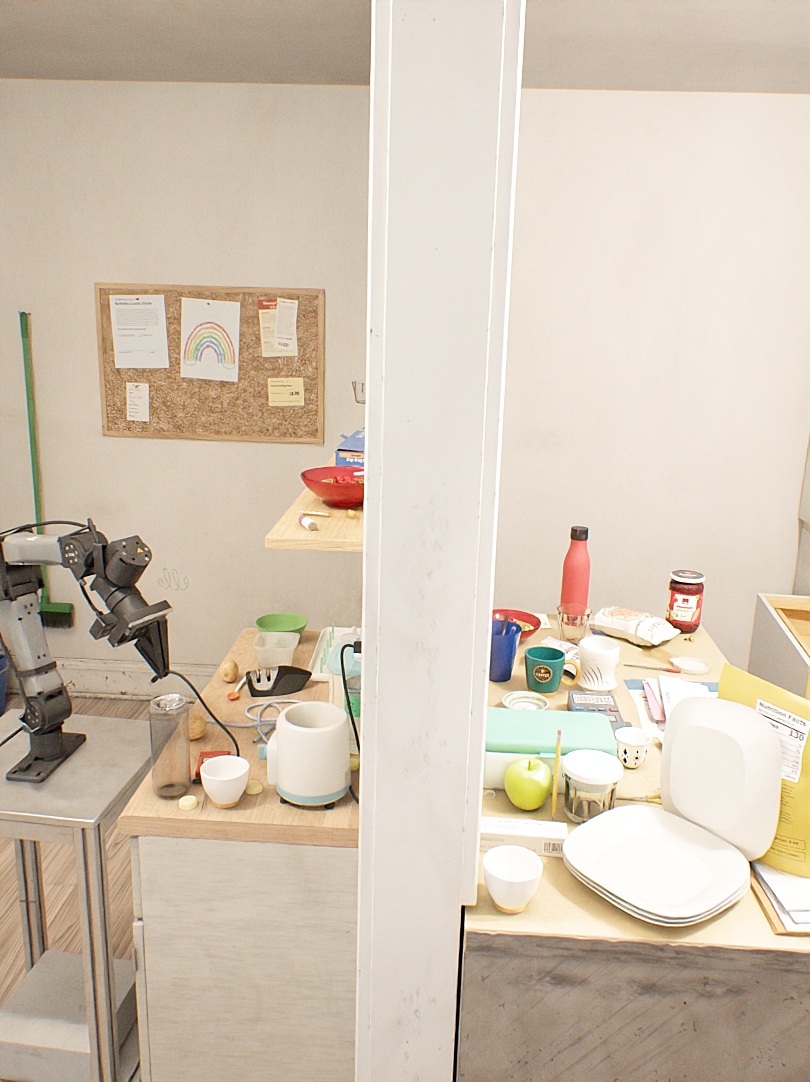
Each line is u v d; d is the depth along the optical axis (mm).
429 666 1163
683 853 1375
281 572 3822
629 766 1655
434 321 1054
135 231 3505
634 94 3286
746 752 1349
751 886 1328
